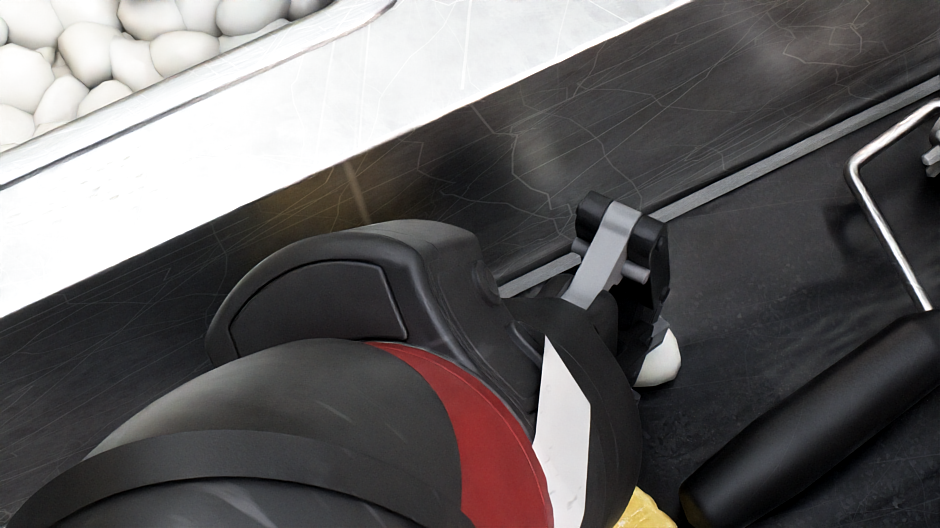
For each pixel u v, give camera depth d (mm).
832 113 740
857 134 745
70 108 683
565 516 456
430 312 469
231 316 488
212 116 624
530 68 622
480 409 445
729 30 657
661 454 682
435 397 425
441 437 411
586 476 476
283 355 425
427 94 620
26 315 596
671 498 673
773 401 689
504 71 622
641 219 584
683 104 682
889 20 703
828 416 656
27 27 704
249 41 636
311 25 636
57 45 705
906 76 744
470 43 630
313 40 633
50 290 595
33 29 703
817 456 653
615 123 670
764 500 651
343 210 633
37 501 381
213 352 490
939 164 717
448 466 404
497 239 695
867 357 666
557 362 496
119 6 705
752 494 649
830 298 709
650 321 661
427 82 623
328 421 390
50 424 652
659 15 630
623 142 683
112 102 628
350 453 379
